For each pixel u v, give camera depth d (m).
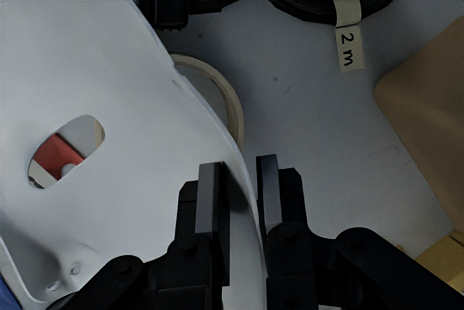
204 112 0.222
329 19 0.437
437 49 0.438
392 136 0.465
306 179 0.462
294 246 0.192
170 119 0.252
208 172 0.231
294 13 0.436
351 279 0.187
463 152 0.361
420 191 0.473
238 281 0.252
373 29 0.455
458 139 0.351
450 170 0.404
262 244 0.207
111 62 0.250
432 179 0.452
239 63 0.447
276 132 0.455
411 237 0.476
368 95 0.460
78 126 0.439
